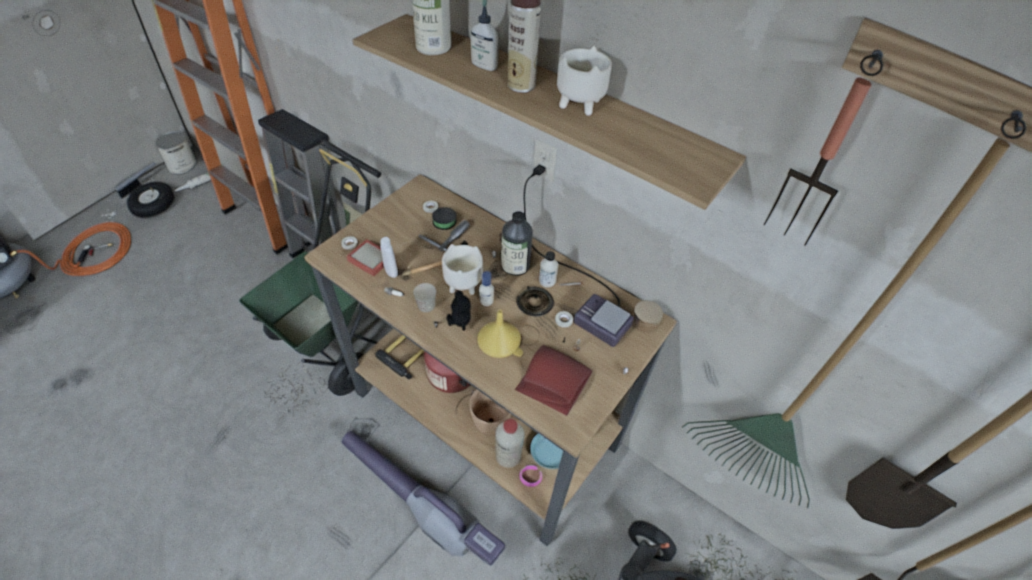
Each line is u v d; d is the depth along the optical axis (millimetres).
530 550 1989
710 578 1932
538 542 2007
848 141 1008
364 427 2275
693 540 2017
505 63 1373
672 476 2167
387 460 2084
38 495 2018
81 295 2657
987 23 751
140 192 3051
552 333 1559
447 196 1904
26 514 1966
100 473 2094
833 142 962
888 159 978
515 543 2003
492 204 1841
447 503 1940
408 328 1557
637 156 1149
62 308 2602
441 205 1875
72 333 2511
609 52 1225
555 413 1405
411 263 1708
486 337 1505
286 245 2874
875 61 846
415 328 1557
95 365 2407
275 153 2423
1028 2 698
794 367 1433
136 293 2675
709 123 1176
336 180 2450
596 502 2106
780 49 988
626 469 2191
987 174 824
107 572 1862
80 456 2133
